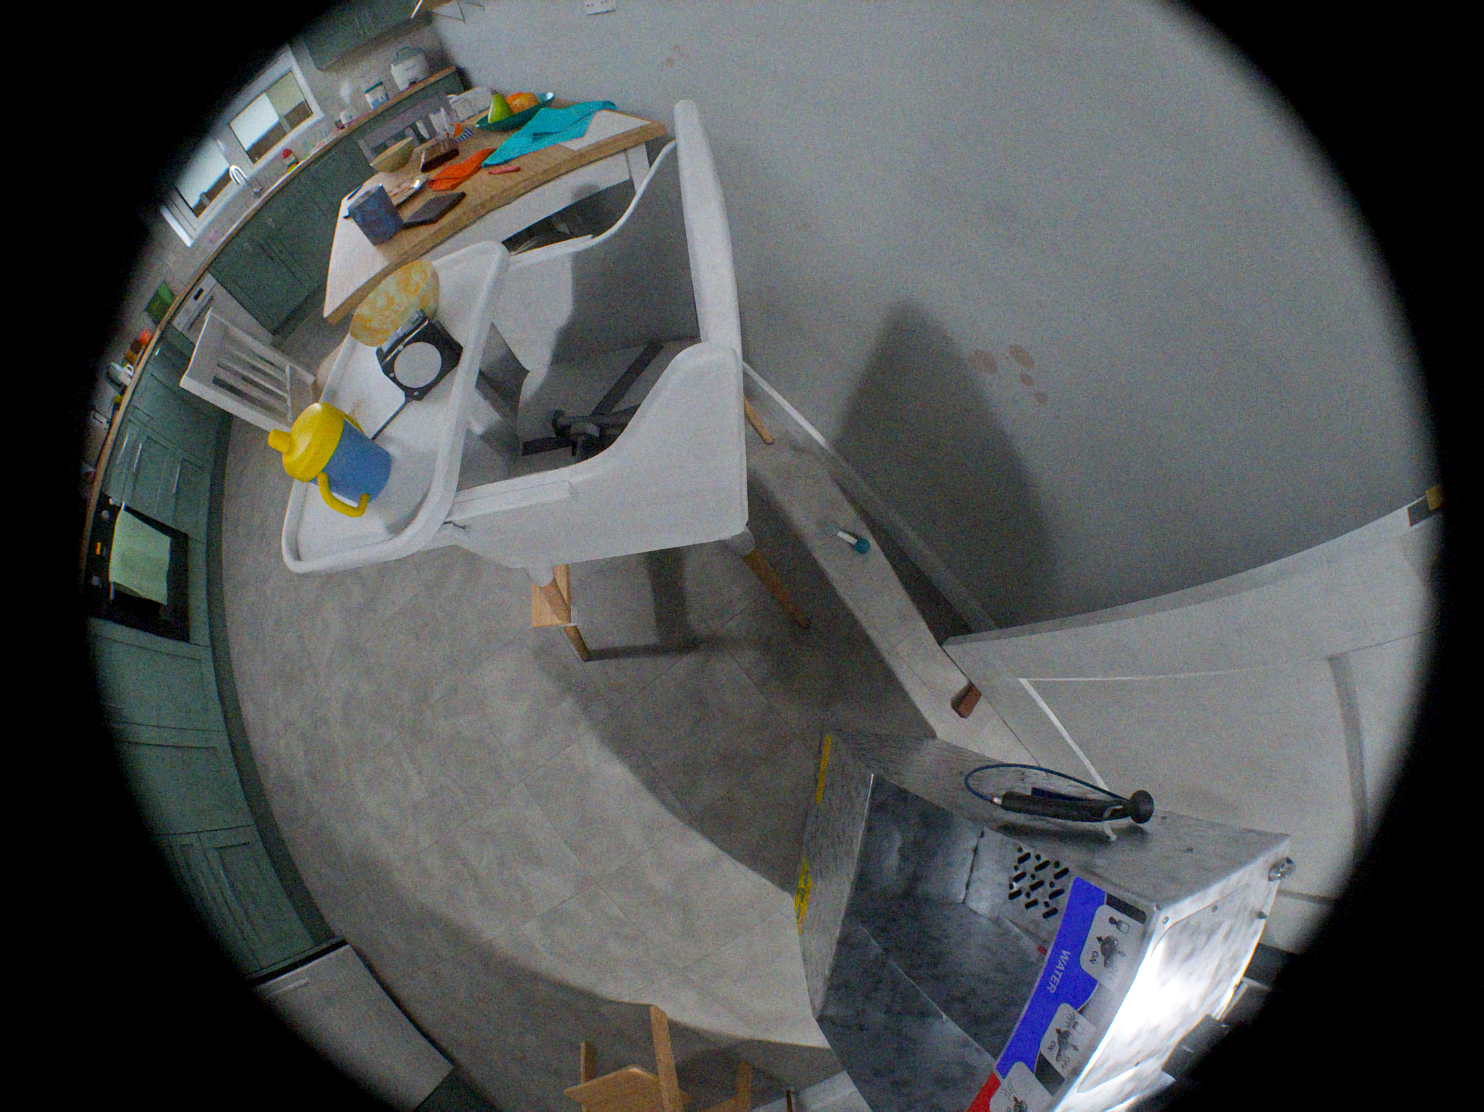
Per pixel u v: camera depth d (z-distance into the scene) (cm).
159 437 58.7
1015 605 78.1
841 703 92.0
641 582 101.1
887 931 38.2
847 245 54.9
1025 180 28.3
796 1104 46.0
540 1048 52.7
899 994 38.5
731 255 18.0
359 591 98.0
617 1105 34.5
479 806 80.7
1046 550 61.4
